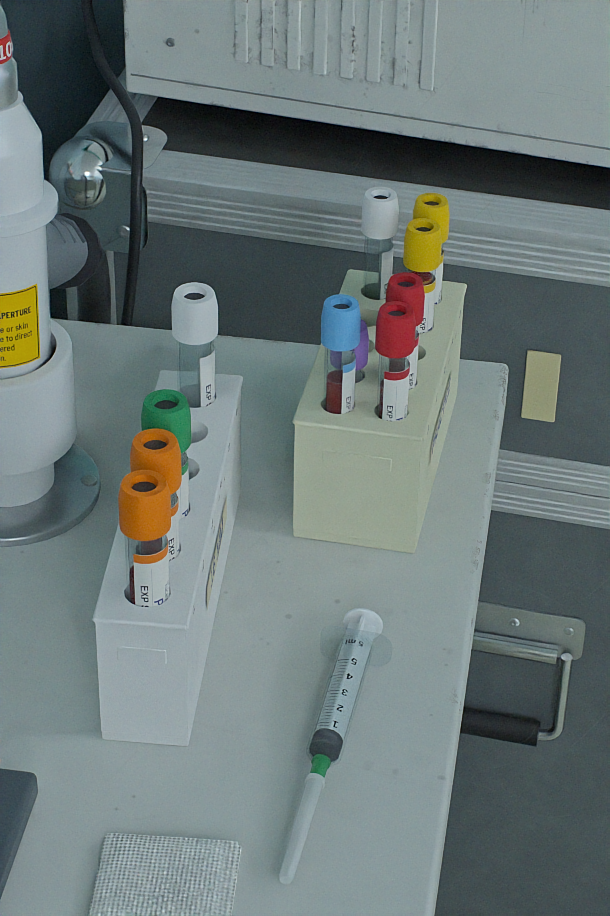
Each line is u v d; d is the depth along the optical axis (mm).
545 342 1259
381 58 1250
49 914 765
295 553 929
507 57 1227
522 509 1332
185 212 1265
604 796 1458
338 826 802
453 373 992
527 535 1345
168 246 1283
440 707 854
